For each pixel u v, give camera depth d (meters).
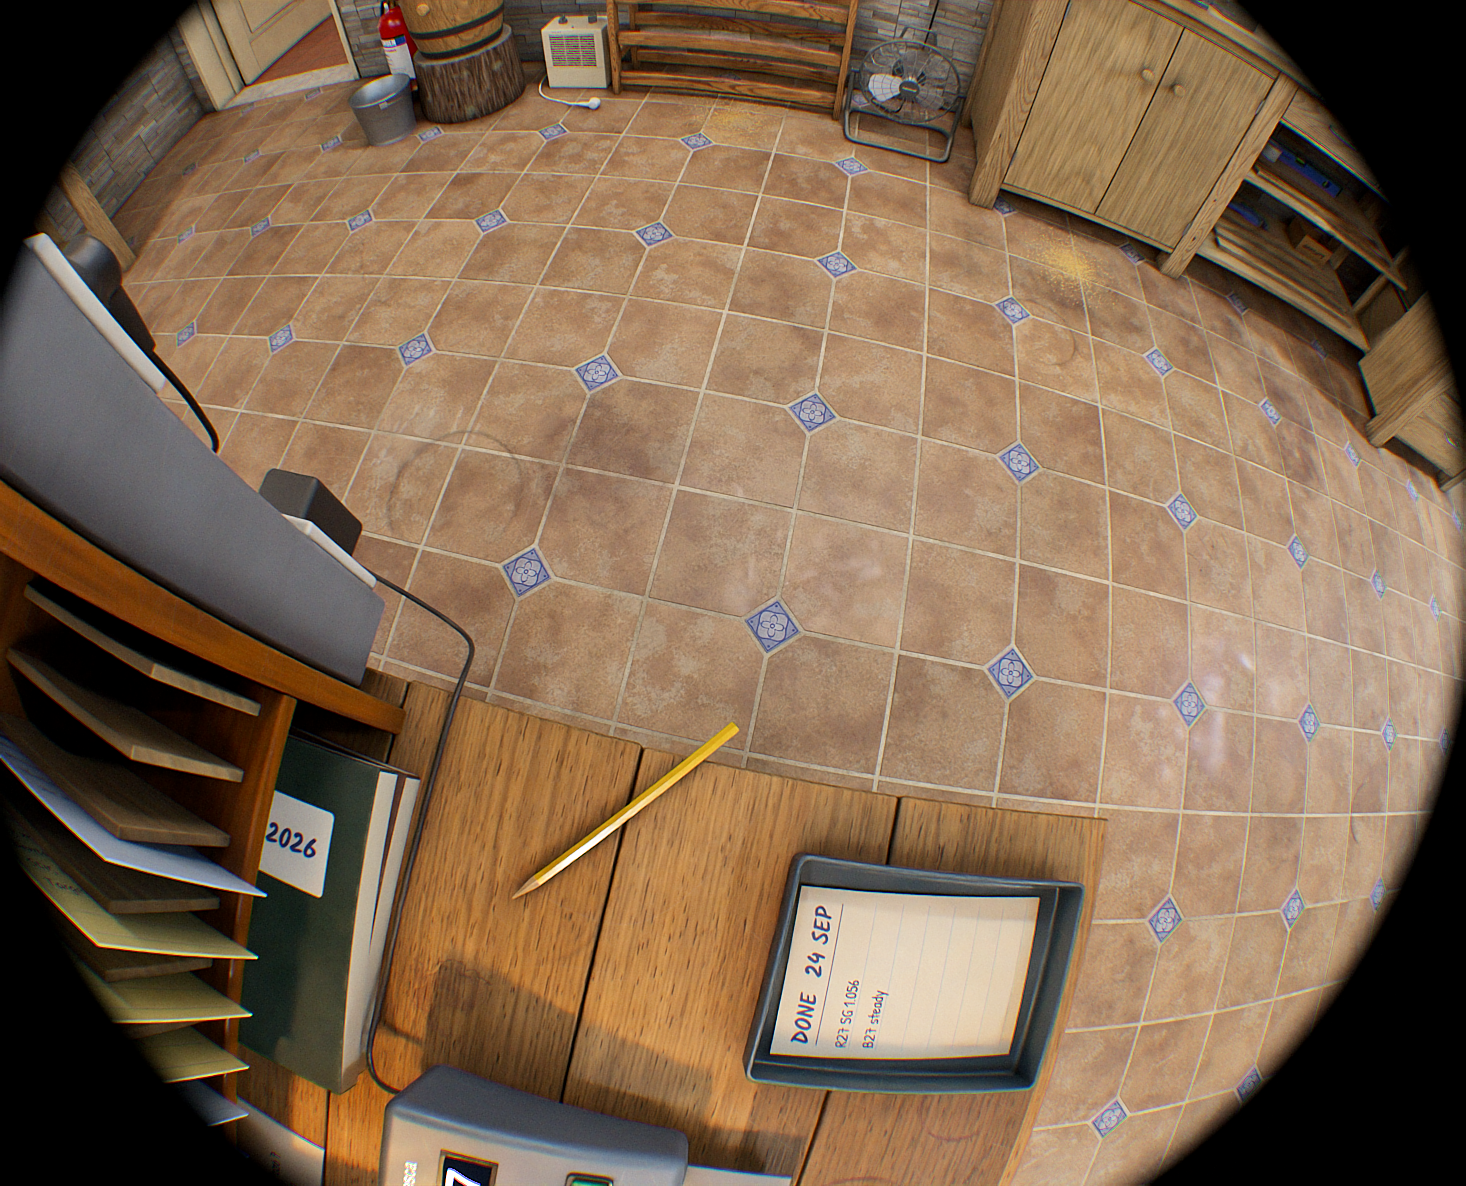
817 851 0.352
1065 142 1.334
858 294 1.470
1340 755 1.060
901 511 1.265
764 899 0.342
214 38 1.727
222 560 0.220
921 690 1.139
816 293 1.466
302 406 1.342
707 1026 0.312
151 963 0.158
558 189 1.607
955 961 0.321
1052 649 1.167
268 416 1.333
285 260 1.540
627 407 1.337
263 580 0.250
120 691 0.241
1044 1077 0.290
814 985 0.318
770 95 1.741
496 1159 0.218
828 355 1.398
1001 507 1.274
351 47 1.824
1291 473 1.349
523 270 1.485
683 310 1.437
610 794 0.362
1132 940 0.950
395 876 0.333
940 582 1.213
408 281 1.481
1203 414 1.397
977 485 1.291
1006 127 1.357
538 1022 0.309
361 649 0.348
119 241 1.495
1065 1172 0.752
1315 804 1.021
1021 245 1.578
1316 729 1.089
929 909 0.334
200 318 1.471
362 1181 0.246
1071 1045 0.876
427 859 0.343
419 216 1.580
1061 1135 0.793
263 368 1.390
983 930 0.328
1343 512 1.314
